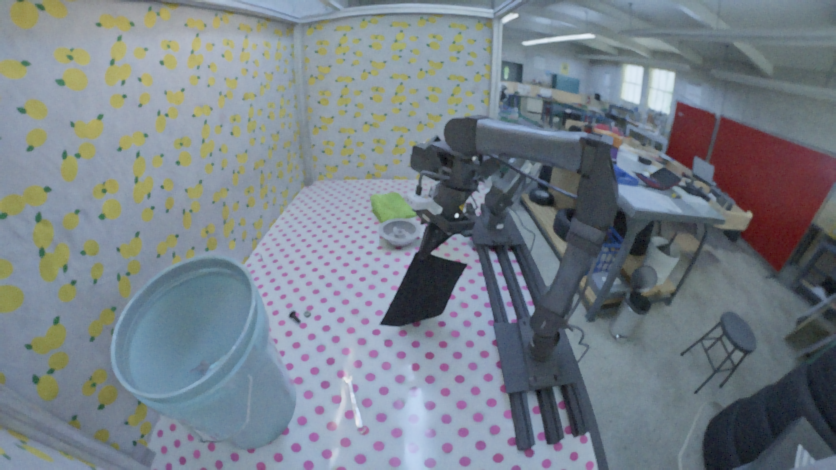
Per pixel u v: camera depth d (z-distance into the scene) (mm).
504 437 421
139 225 391
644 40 4581
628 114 7037
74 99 172
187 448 319
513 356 549
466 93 1193
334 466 371
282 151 1109
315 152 1372
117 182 316
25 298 116
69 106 167
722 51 2406
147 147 389
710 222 1072
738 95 2632
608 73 7970
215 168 667
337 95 1208
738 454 371
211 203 664
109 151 282
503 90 5708
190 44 428
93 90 206
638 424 888
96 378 219
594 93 9314
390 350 612
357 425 447
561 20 5235
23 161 109
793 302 1096
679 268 1945
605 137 311
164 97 404
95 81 203
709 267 1903
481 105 1222
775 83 1364
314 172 1431
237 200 803
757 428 342
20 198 111
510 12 798
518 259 876
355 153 1376
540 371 499
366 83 1178
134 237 376
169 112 435
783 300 1179
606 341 1413
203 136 588
